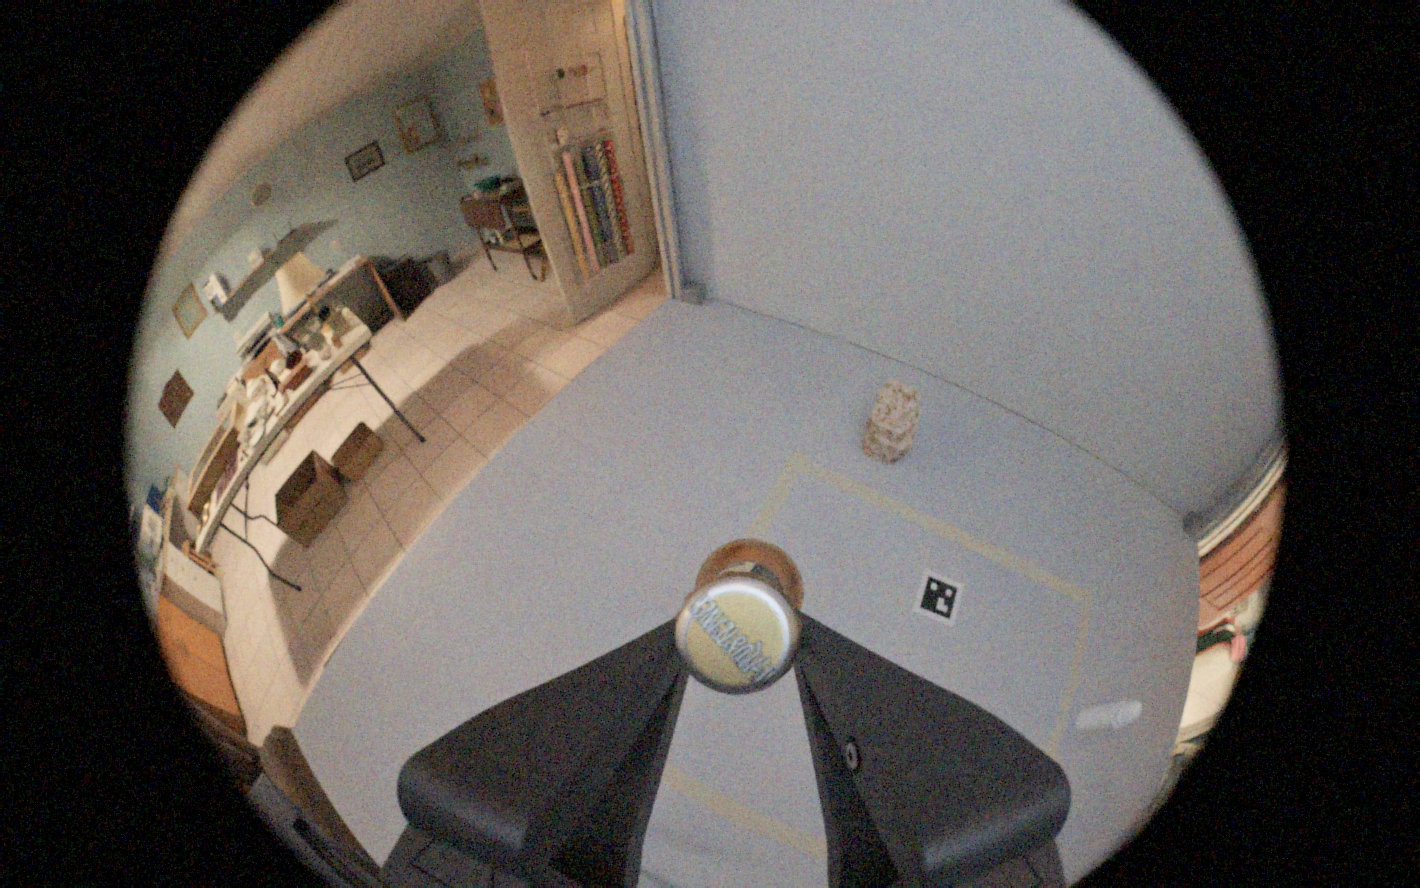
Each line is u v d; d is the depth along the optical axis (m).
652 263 2.604
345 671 0.341
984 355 0.508
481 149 2.433
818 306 0.637
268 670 0.933
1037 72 0.165
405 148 2.148
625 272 2.396
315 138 1.291
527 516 0.489
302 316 2.104
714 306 0.749
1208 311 0.166
